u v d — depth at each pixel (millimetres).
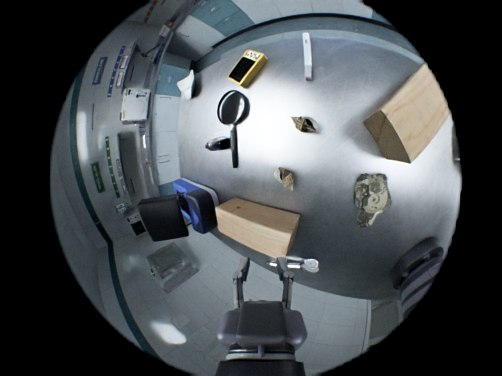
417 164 80
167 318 411
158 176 1342
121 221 1137
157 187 1340
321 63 142
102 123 591
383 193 130
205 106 348
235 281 86
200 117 375
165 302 598
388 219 138
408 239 95
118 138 838
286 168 255
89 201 549
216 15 424
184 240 1682
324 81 156
